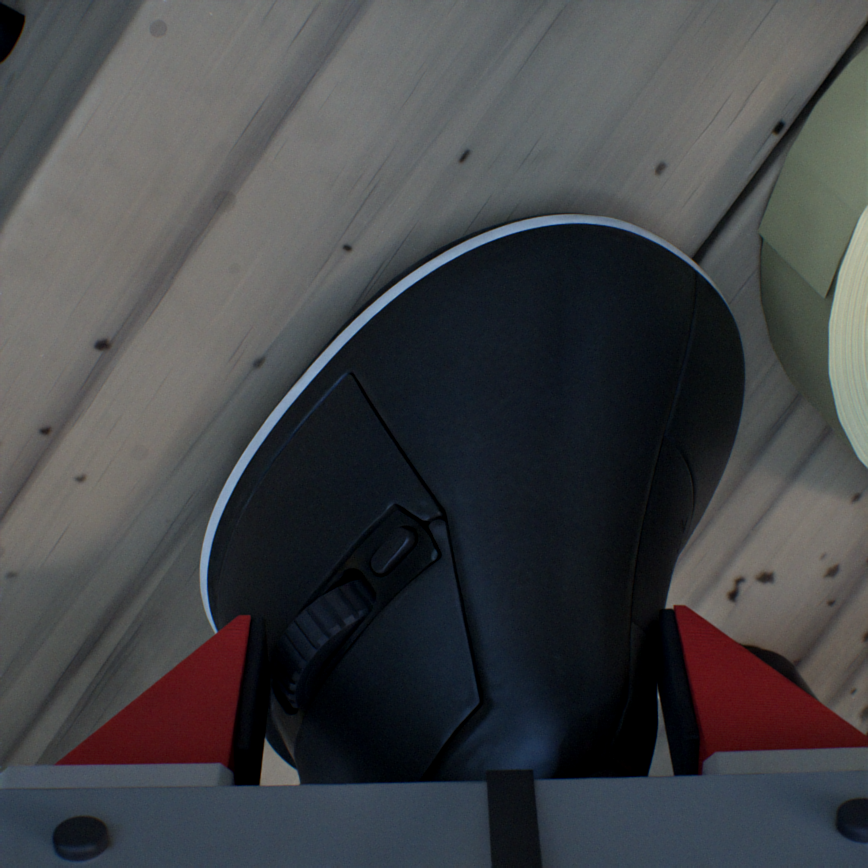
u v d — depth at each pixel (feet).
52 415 0.972
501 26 0.938
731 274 1.049
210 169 0.931
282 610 0.928
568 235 0.948
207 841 0.696
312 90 0.926
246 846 0.694
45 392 0.965
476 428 0.907
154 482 1.008
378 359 0.936
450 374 0.919
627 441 0.921
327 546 0.919
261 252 0.961
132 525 1.017
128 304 0.954
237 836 0.698
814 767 0.779
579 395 0.917
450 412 0.912
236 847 0.693
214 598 1.001
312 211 0.958
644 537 0.916
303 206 0.955
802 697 0.839
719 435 0.992
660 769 1.219
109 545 1.019
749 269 1.051
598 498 0.904
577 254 0.943
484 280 0.935
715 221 1.029
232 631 0.898
